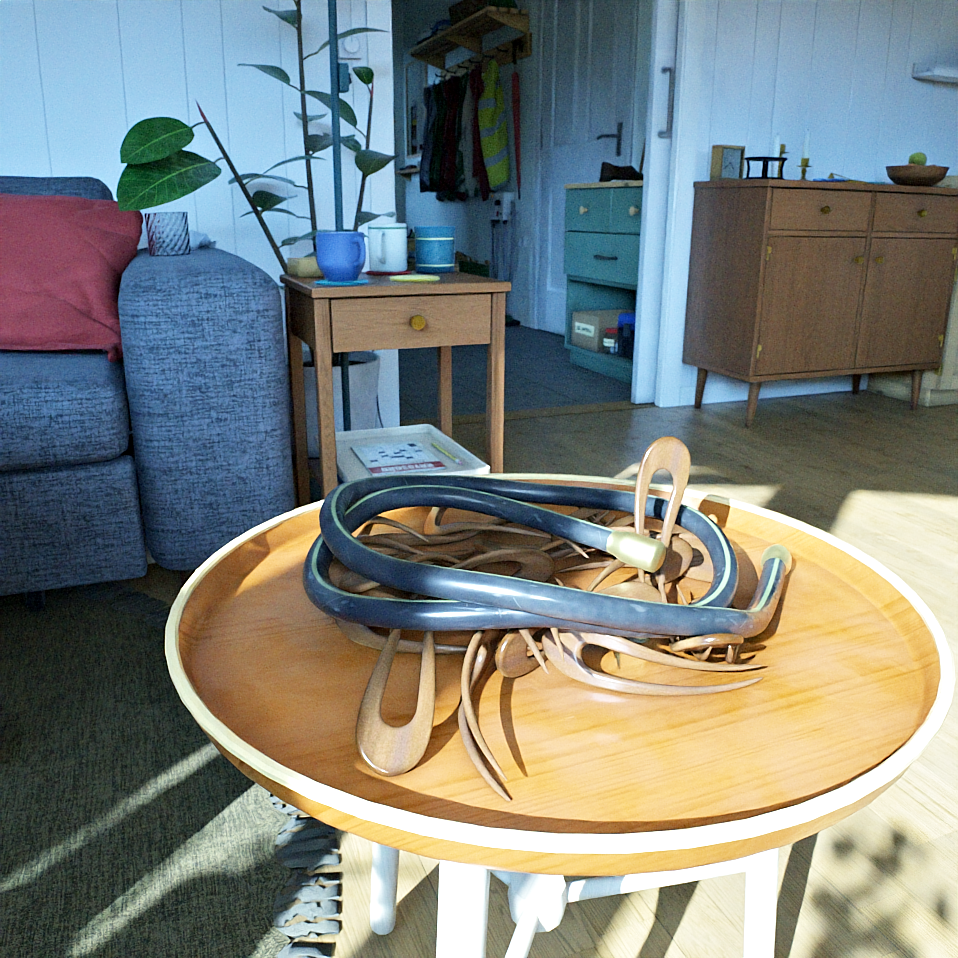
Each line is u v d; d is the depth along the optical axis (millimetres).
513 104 4724
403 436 1902
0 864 882
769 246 2528
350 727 411
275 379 1457
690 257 2859
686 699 435
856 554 573
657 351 2999
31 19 1995
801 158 2848
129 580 1594
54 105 2070
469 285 1530
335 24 1761
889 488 2147
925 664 456
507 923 826
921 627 483
